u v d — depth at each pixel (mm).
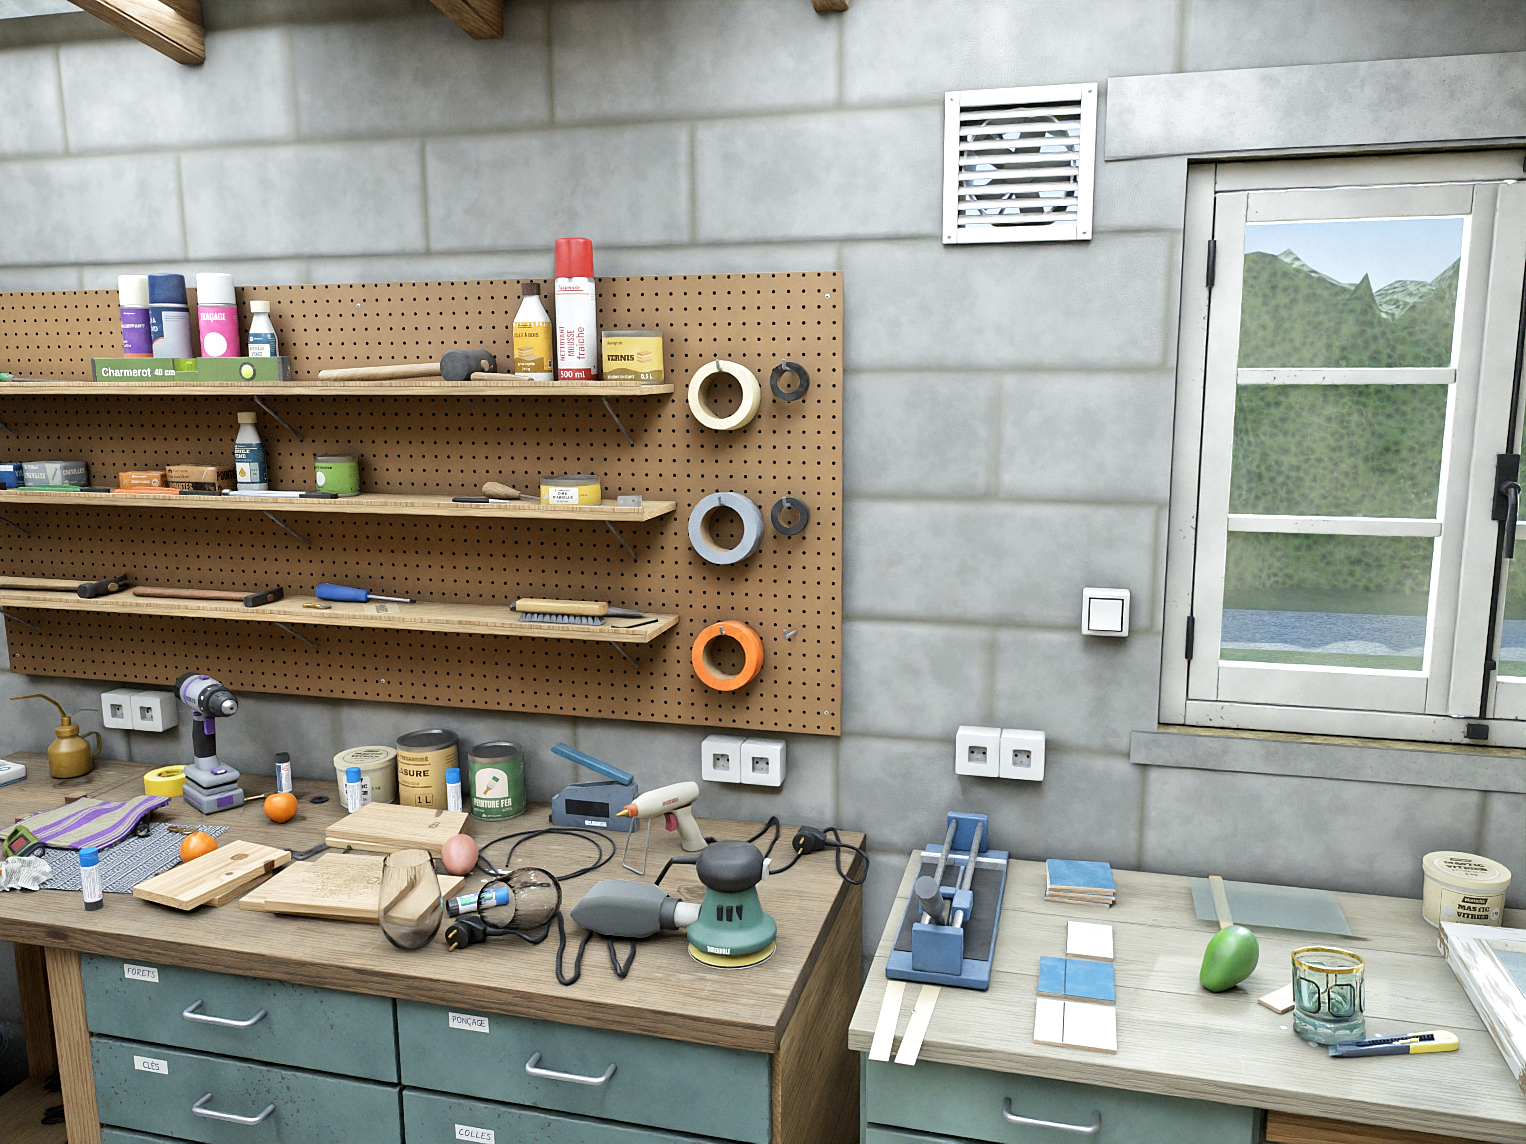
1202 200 1835
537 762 2269
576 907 1710
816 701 2055
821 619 2028
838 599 2014
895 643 2046
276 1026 1735
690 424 2029
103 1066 1837
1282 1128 1450
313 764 2402
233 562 2317
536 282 2057
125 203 2293
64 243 2345
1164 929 1787
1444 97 1696
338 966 1661
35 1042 2602
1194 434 1896
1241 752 1923
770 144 1957
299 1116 1752
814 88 1924
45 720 2565
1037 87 1827
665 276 1996
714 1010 1536
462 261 2135
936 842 2089
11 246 2378
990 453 1953
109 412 2332
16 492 2221
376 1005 1681
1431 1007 1569
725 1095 1559
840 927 1922
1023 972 1665
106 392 2130
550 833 2113
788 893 1870
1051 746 2010
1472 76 1683
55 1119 2475
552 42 2025
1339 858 1917
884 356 1967
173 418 2296
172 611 2175
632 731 2206
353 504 2039
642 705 2142
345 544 2245
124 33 2233
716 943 1636
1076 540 1938
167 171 2258
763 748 2093
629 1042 1584
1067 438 1915
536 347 2011
